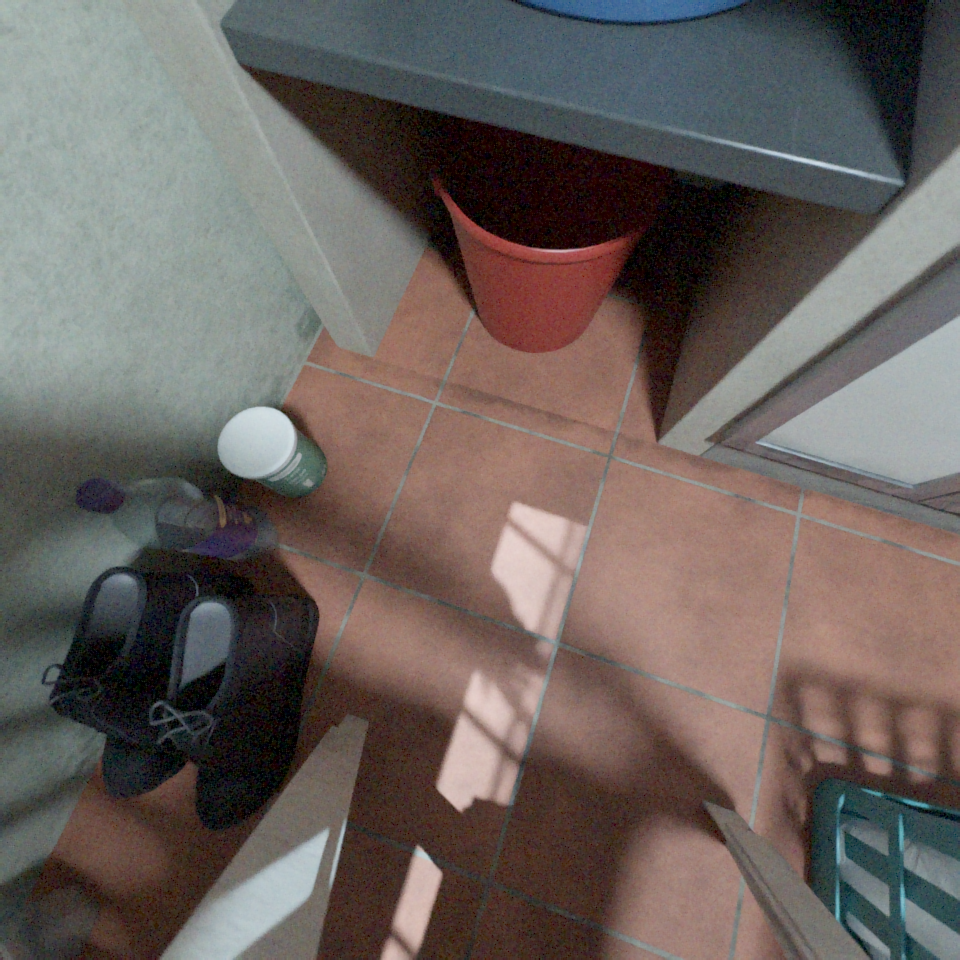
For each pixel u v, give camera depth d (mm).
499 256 488
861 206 279
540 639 588
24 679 426
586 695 568
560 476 650
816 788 533
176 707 415
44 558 408
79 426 401
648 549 620
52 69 307
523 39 296
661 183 504
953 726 556
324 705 567
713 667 577
